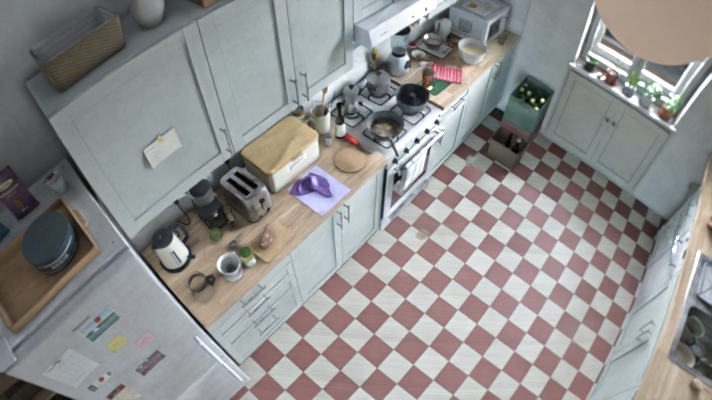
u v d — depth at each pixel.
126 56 1.245
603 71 3.135
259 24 1.584
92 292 1.169
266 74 1.786
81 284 1.186
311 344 2.843
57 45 1.198
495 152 3.678
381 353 2.793
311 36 1.859
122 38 1.244
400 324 2.910
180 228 2.136
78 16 1.269
